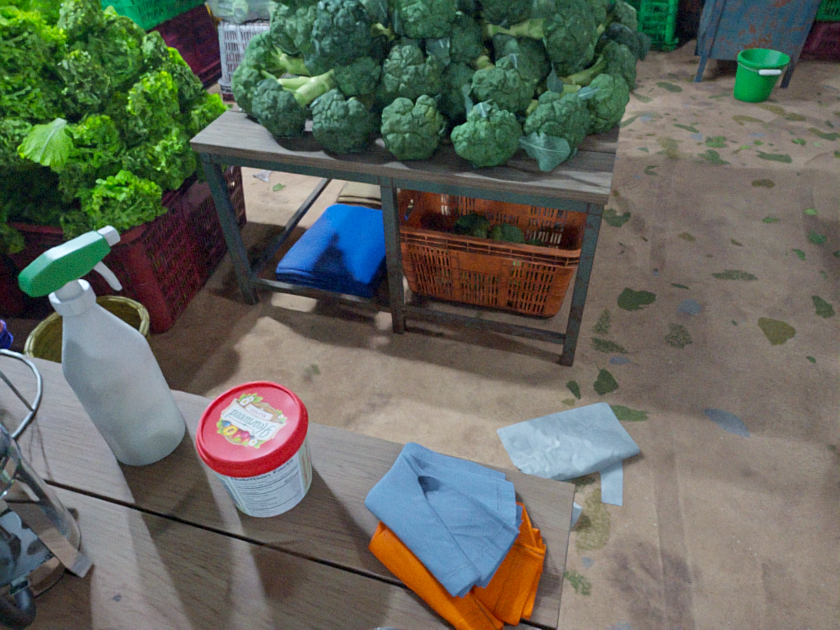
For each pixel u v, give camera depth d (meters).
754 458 1.541
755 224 2.280
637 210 2.374
